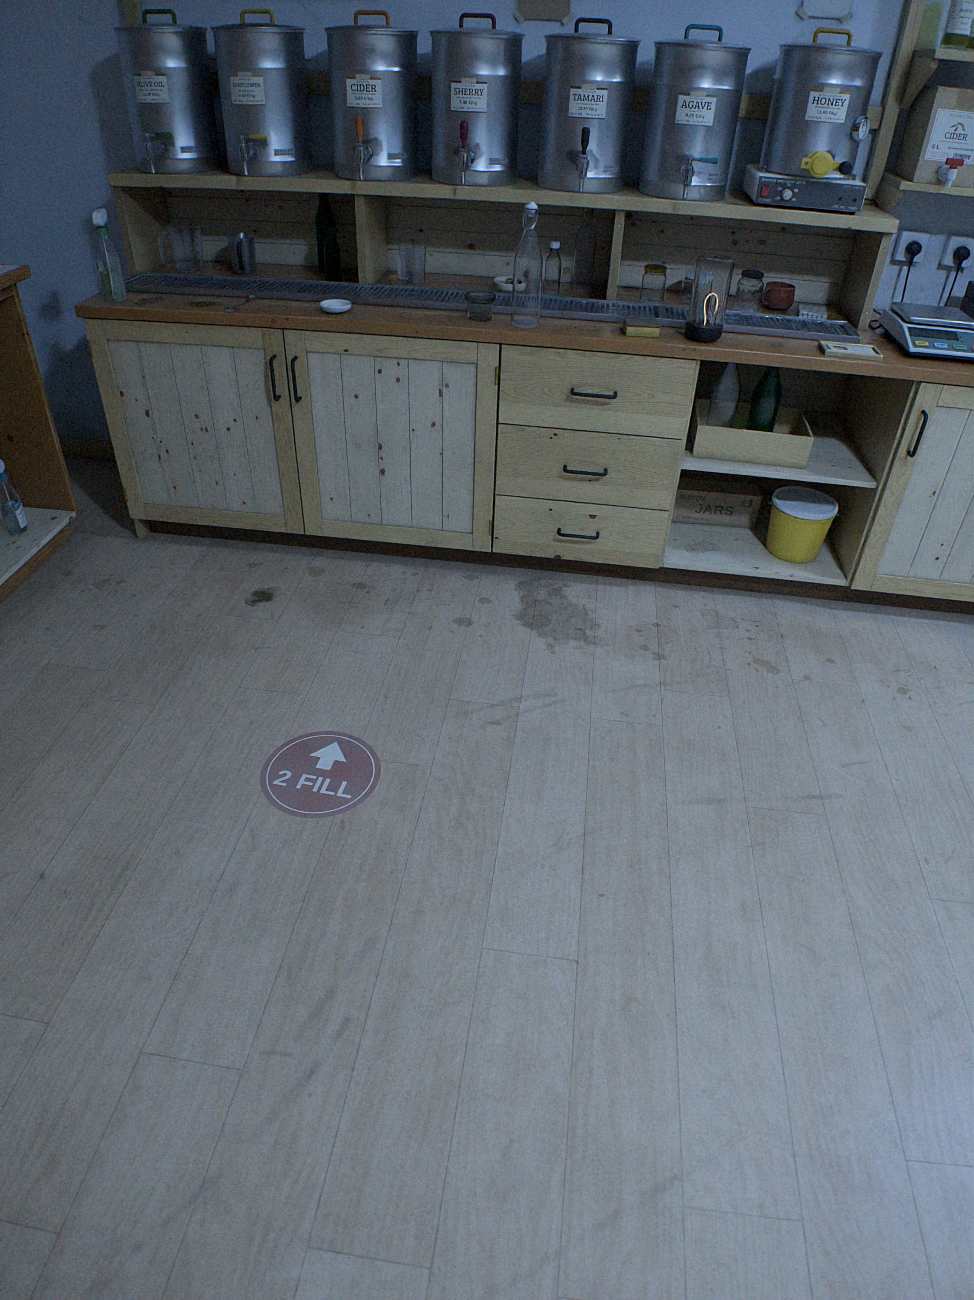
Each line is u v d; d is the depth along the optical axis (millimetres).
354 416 2415
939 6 2095
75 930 1593
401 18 2284
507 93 2157
